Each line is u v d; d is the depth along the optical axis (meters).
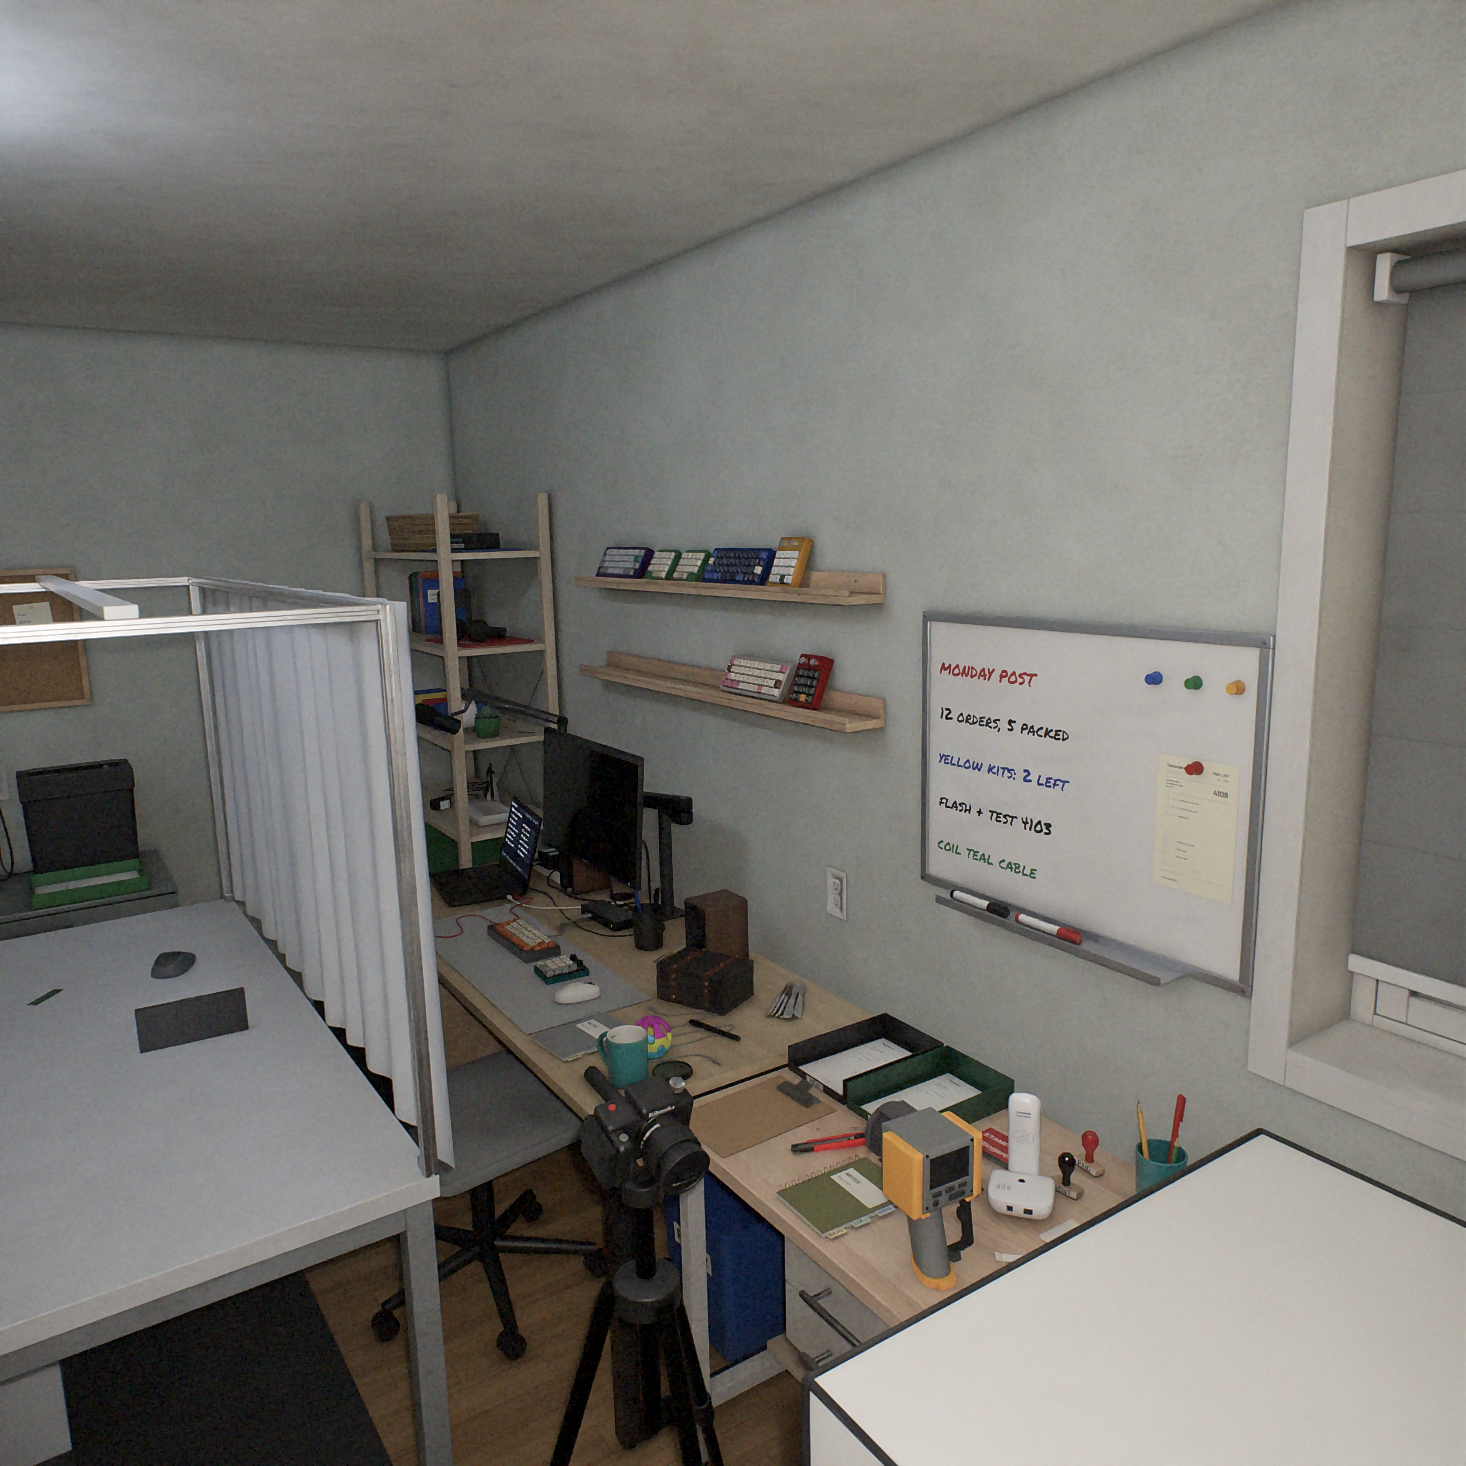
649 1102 1.288
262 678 2.294
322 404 3.962
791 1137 1.915
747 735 2.769
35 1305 1.360
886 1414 0.663
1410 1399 0.665
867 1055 2.193
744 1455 2.159
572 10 1.448
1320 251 1.466
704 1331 2.082
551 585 3.590
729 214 2.413
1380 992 1.694
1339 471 1.507
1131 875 1.838
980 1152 1.520
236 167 2.031
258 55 1.561
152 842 3.853
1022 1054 2.108
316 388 3.943
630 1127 1.279
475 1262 2.748
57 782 3.467
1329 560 1.524
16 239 2.478
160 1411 2.002
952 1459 0.630
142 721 3.784
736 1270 2.346
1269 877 1.634
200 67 1.596
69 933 2.650
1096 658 1.844
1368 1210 0.845
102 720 3.717
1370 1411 0.657
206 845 3.952
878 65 1.645
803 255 2.365
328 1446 1.916
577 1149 3.239
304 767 2.052
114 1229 1.507
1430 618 1.505
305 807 2.157
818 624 2.475
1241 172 1.551
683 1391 1.330
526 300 3.262
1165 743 1.753
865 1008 2.499
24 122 1.790
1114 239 1.732
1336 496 1.511
